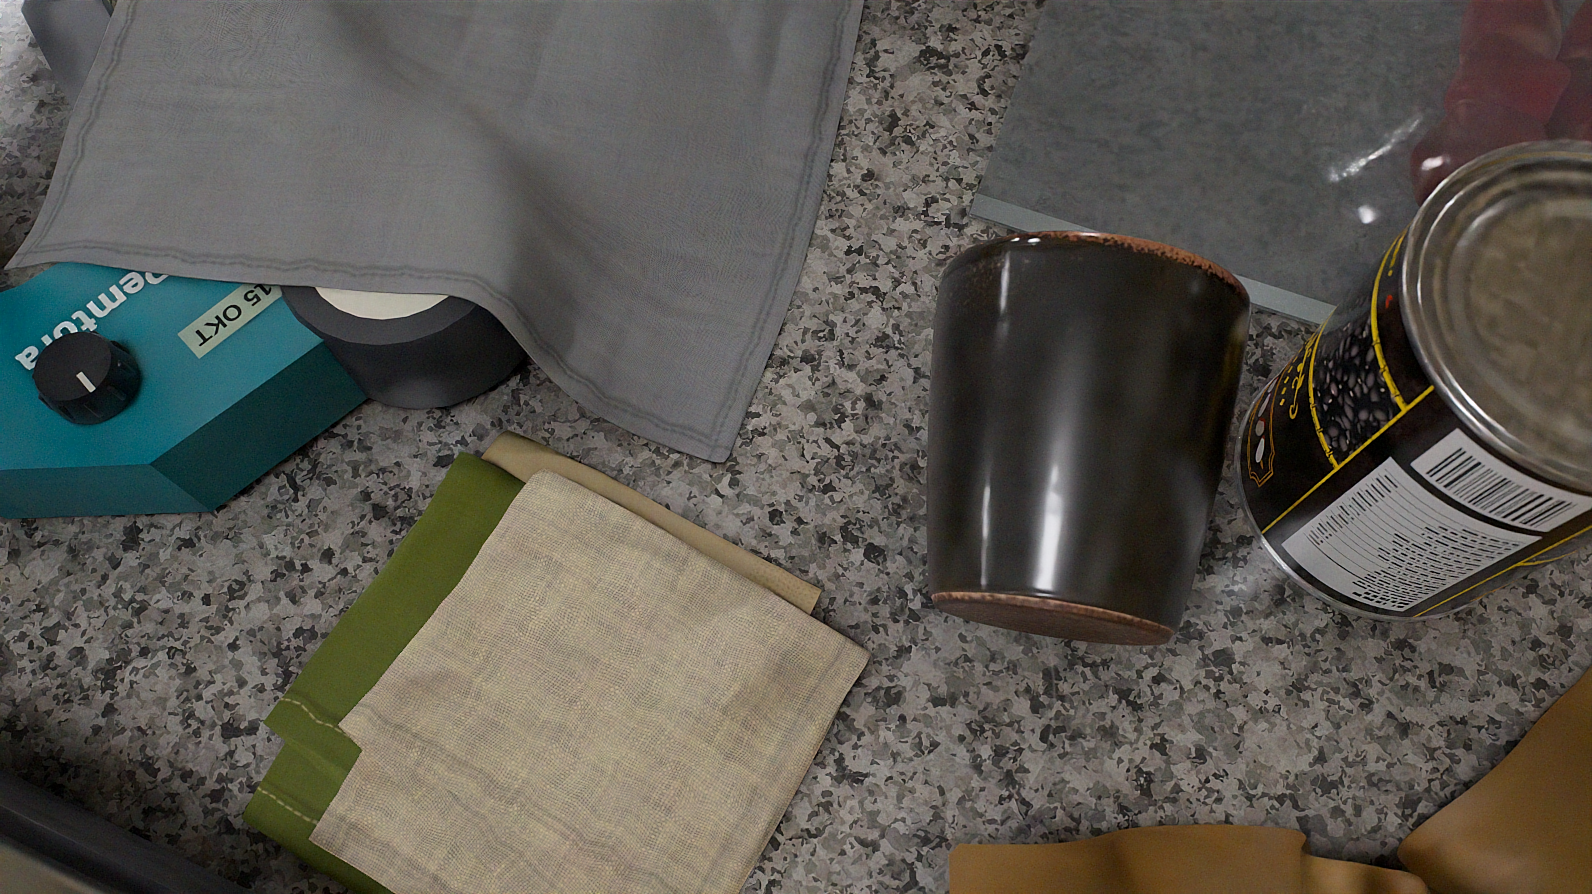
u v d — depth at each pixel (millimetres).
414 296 359
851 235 417
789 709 353
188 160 383
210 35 403
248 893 327
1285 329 405
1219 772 355
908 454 389
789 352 402
